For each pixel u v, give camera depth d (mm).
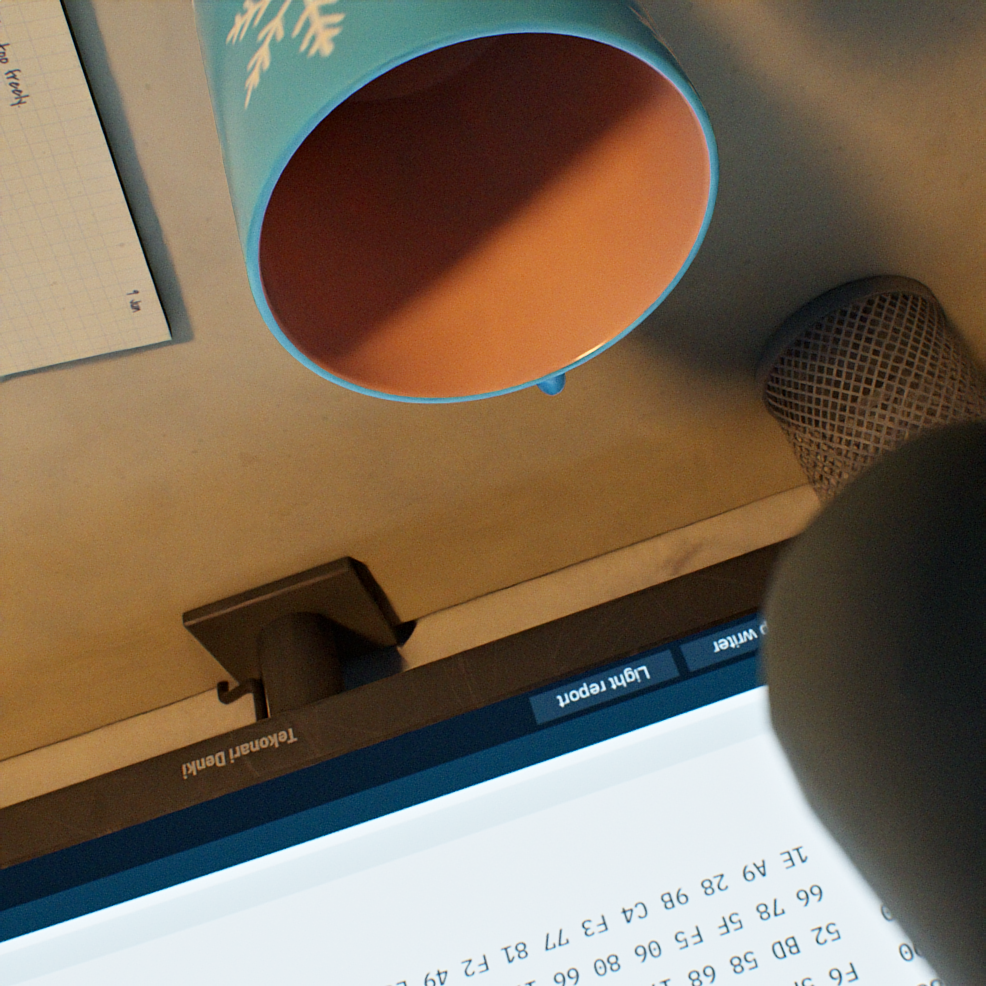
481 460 493
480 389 268
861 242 447
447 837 370
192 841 385
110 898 380
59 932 377
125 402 409
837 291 462
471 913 355
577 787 370
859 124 398
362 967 353
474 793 376
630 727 377
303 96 201
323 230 284
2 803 591
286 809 385
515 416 475
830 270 455
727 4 345
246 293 385
